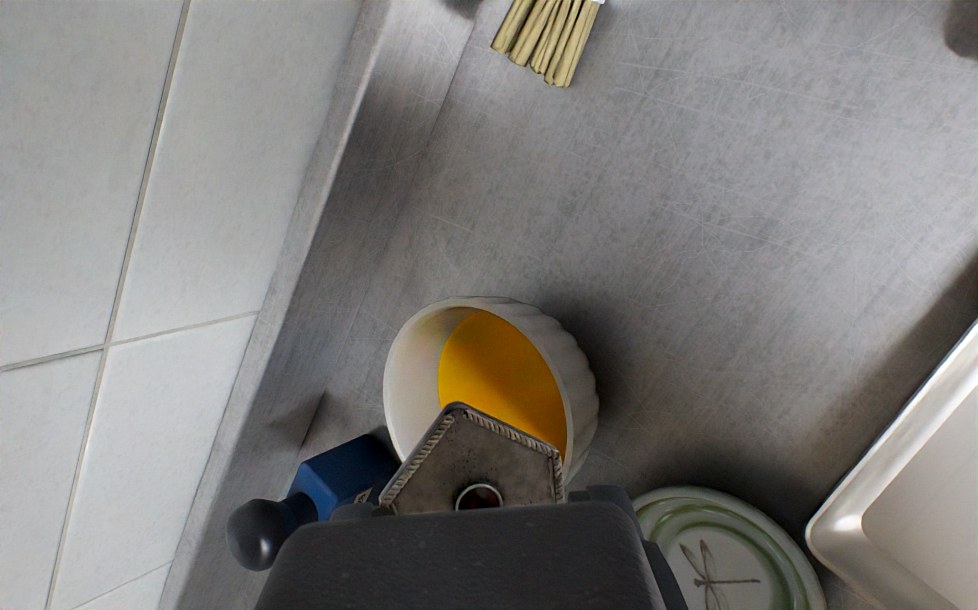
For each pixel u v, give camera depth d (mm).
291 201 373
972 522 280
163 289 346
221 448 438
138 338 355
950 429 279
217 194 335
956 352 261
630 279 343
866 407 298
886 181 280
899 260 282
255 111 323
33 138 258
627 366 351
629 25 323
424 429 378
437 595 58
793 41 289
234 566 525
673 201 325
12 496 354
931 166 271
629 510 130
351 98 336
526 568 60
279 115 334
